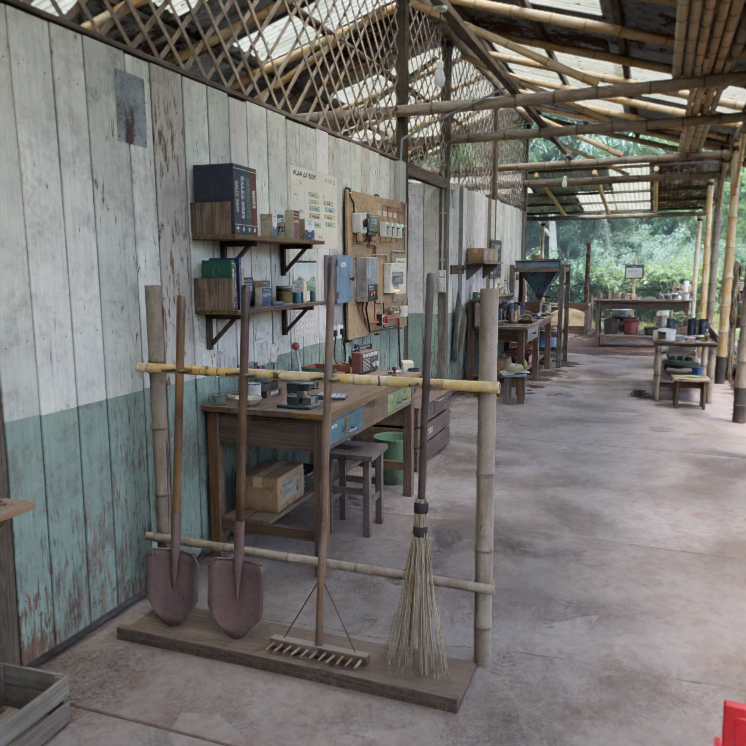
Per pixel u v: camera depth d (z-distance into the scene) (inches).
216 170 124.53
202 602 120.51
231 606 107.76
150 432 119.90
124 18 217.44
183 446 128.58
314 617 115.12
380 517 155.84
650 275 599.80
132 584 117.89
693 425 250.41
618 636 109.38
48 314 98.73
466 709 91.57
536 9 243.84
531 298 693.65
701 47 172.38
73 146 101.49
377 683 94.15
